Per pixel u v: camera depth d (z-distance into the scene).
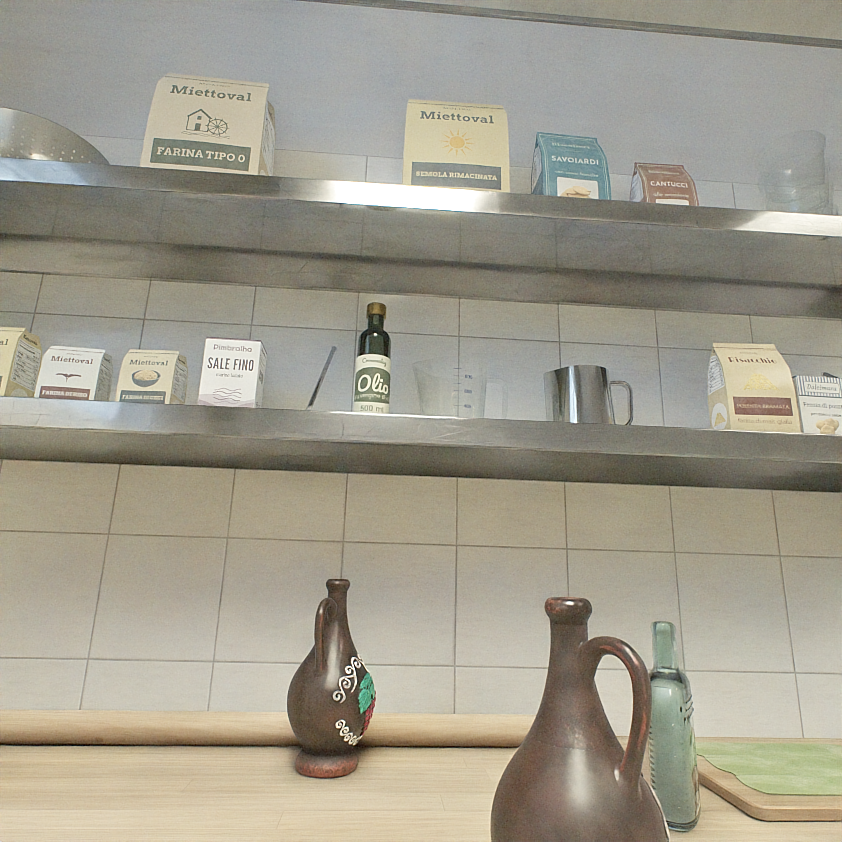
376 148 1.187
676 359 1.113
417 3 1.282
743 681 0.969
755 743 0.844
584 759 0.361
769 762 0.757
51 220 0.959
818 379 0.952
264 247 1.022
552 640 0.407
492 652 0.953
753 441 0.781
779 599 1.009
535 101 1.246
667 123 1.256
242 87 1.008
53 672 0.899
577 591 0.988
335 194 0.832
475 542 0.997
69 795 0.628
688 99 1.277
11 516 0.954
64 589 0.931
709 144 1.249
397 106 1.217
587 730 0.373
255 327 1.068
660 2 2.962
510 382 1.076
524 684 0.944
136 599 0.935
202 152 0.948
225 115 0.973
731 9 2.987
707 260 1.021
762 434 0.784
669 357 1.113
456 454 1.004
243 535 0.972
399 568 0.976
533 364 1.089
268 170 1.036
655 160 1.228
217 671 0.916
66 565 0.940
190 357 1.045
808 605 1.010
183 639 0.925
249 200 0.830
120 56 1.200
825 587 1.020
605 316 1.125
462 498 1.014
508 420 0.764
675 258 1.018
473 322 1.102
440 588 0.973
